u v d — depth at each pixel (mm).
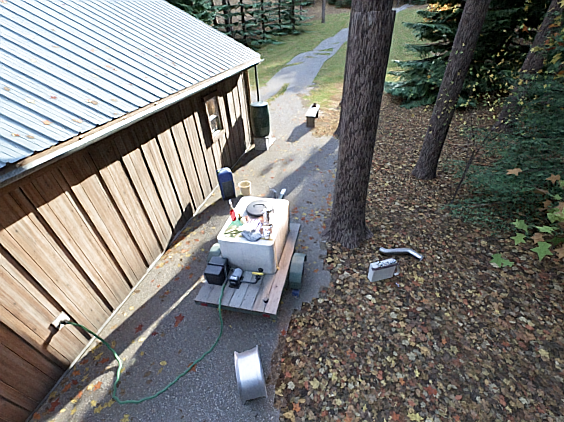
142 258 4095
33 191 2544
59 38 3555
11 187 2070
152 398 2820
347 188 4061
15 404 2577
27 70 2844
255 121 7483
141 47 4430
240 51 6669
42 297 2721
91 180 3124
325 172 6716
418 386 2811
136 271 3997
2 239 2331
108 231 3431
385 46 2937
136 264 3982
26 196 2485
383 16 2747
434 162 6024
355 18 2910
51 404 2821
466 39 4633
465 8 4496
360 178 3915
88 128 2630
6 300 2419
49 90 2773
